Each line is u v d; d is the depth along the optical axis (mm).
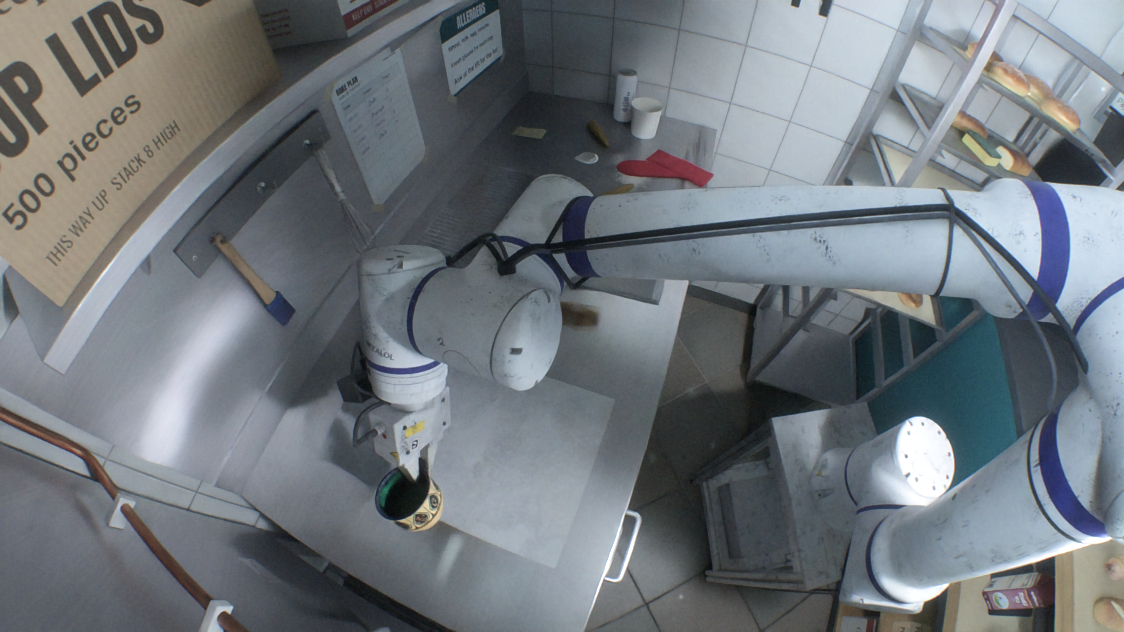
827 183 1185
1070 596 311
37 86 101
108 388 340
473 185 1013
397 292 394
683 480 1479
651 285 847
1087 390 133
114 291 185
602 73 1197
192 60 204
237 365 570
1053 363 162
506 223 423
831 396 1492
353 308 833
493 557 578
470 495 630
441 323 368
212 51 218
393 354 423
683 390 1682
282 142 521
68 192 146
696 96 1145
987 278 198
